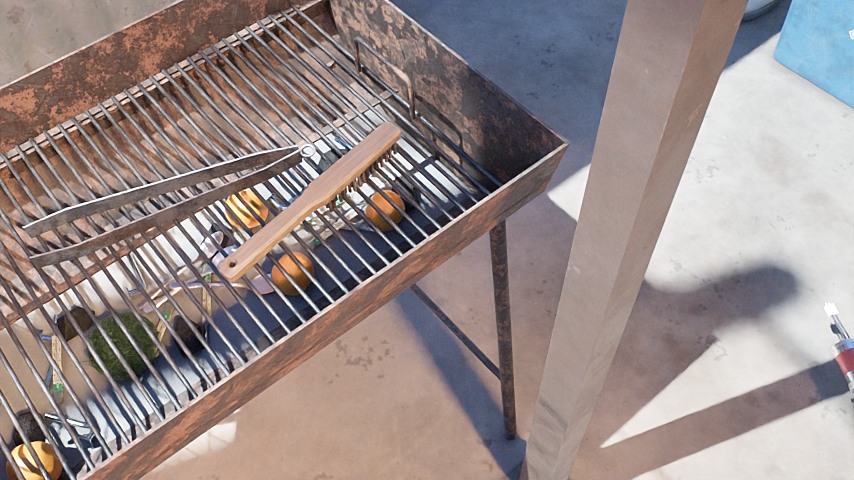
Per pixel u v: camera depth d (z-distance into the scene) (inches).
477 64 86.53
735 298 69.05
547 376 42.86
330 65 50.14
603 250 31.35
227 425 63.57
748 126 80.40
